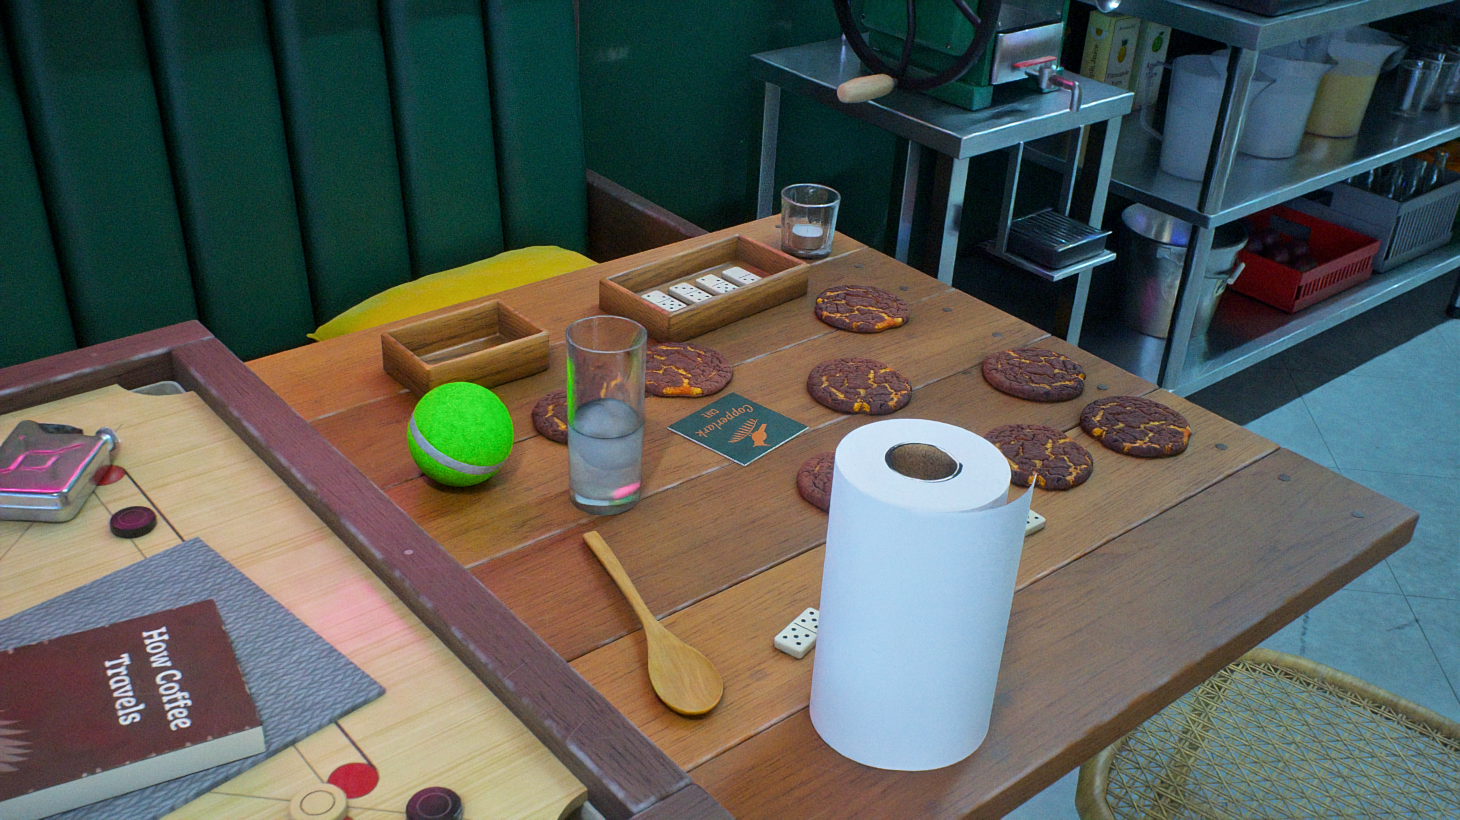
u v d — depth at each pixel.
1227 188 2.528
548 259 2.002
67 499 1.024
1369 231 3.076
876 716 0.909
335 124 1.894
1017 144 2.124
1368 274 3.041
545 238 2.163
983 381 1.391
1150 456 1.282
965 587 0.858
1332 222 3.135
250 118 1.818
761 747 0.941
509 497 1.178
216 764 0.825
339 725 0.867
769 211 2.459
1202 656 1.047
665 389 1.330
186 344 1.231
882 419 1.318
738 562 1.116
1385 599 2.392
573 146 2.144
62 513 1.026
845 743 0.932
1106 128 2.281
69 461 1.053
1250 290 2.938
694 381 1.341
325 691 0.887
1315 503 1.232
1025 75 2.164
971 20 1.993
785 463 1.244
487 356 1.311
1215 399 2.962
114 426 1.147
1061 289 2.445
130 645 0.880
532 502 1.173
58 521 1.028
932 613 0.865
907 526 0.836
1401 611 2.365
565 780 0.838
